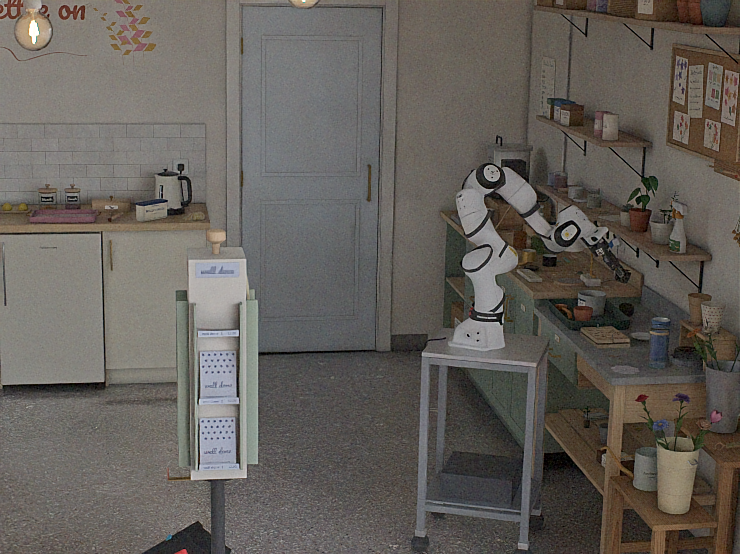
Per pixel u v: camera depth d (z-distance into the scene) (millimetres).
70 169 7597
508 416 6550
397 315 8113
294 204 7861
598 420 6014
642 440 5772
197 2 7508
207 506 5793
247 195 7805
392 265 8036
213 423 4106
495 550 5420
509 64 7873
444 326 8094
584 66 6907
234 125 7683
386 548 5419
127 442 6529
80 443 6500
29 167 7557
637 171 6181
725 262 5245
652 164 5994
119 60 7511
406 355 8066
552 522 5703
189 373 4080
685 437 5060
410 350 8171
